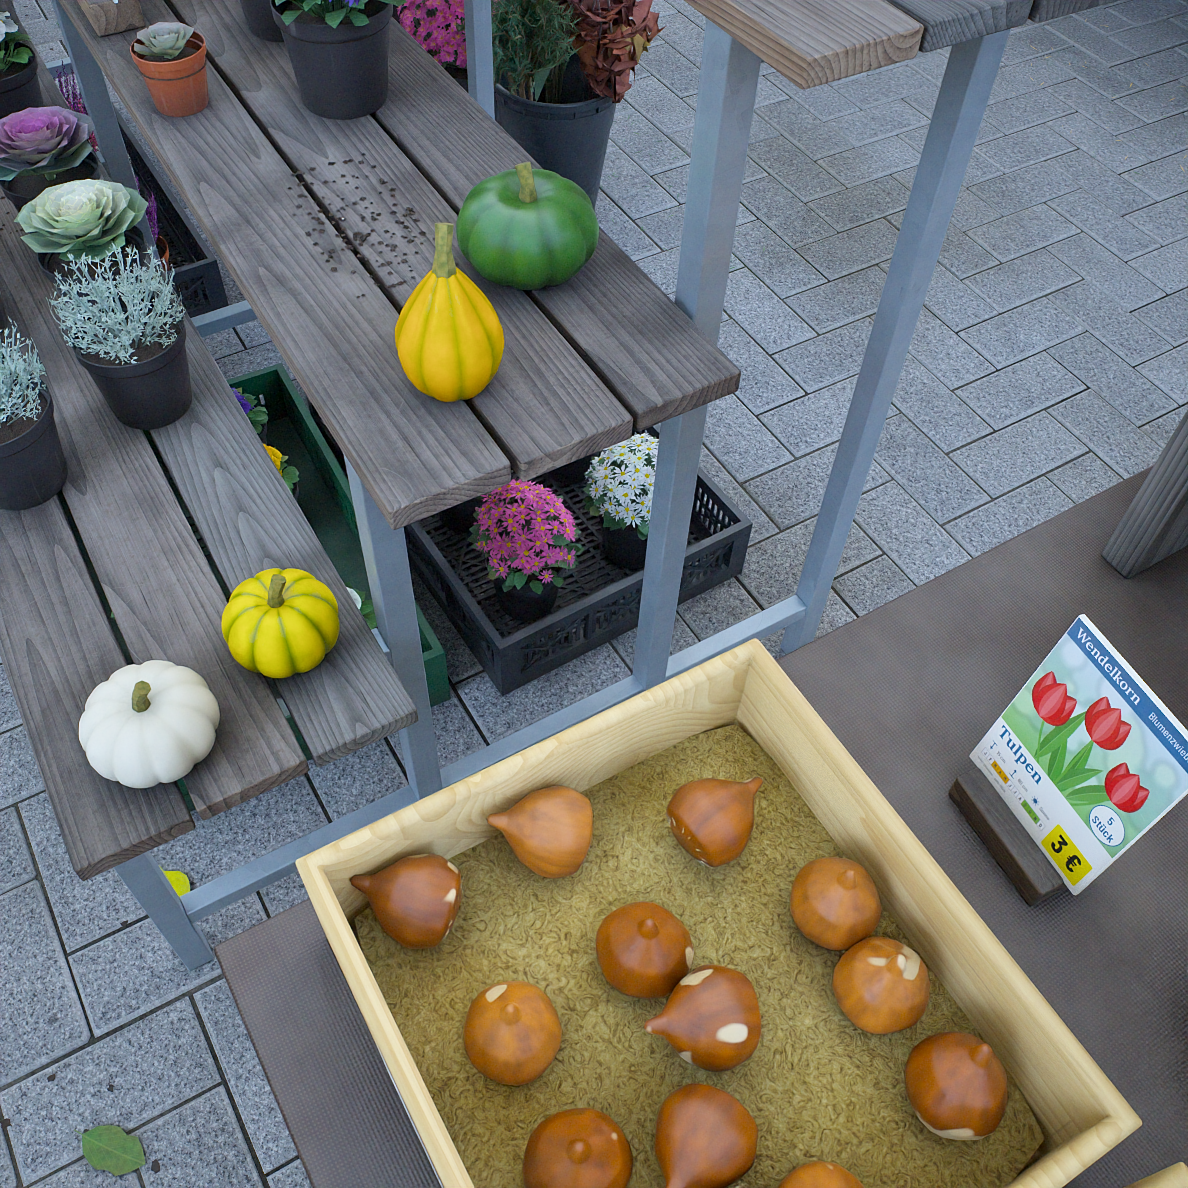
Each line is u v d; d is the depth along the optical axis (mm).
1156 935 550
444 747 1462
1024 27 2710
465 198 916
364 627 1022
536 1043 445
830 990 492
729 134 803
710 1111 426
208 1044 1233
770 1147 452
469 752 1460
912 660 644
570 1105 460
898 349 1129
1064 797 535
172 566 1056
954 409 1880
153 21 1179
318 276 928
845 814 519
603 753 532
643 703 521
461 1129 456
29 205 1156
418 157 1038
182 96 1050
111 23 1150
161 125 1058
